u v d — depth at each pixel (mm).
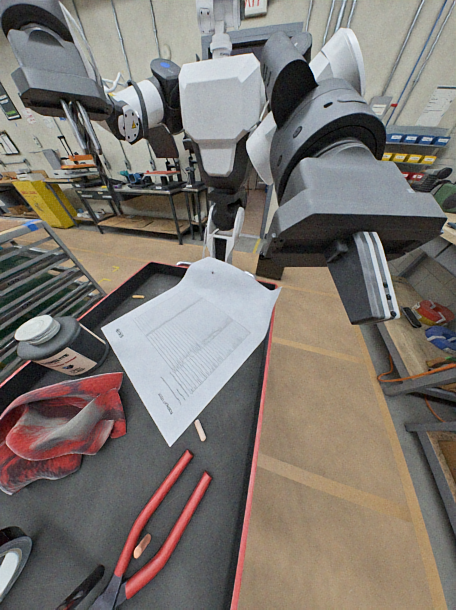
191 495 185
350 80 123
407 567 564
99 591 140
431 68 1183
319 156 110
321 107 103
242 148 483
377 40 1172
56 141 2550
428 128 1406
